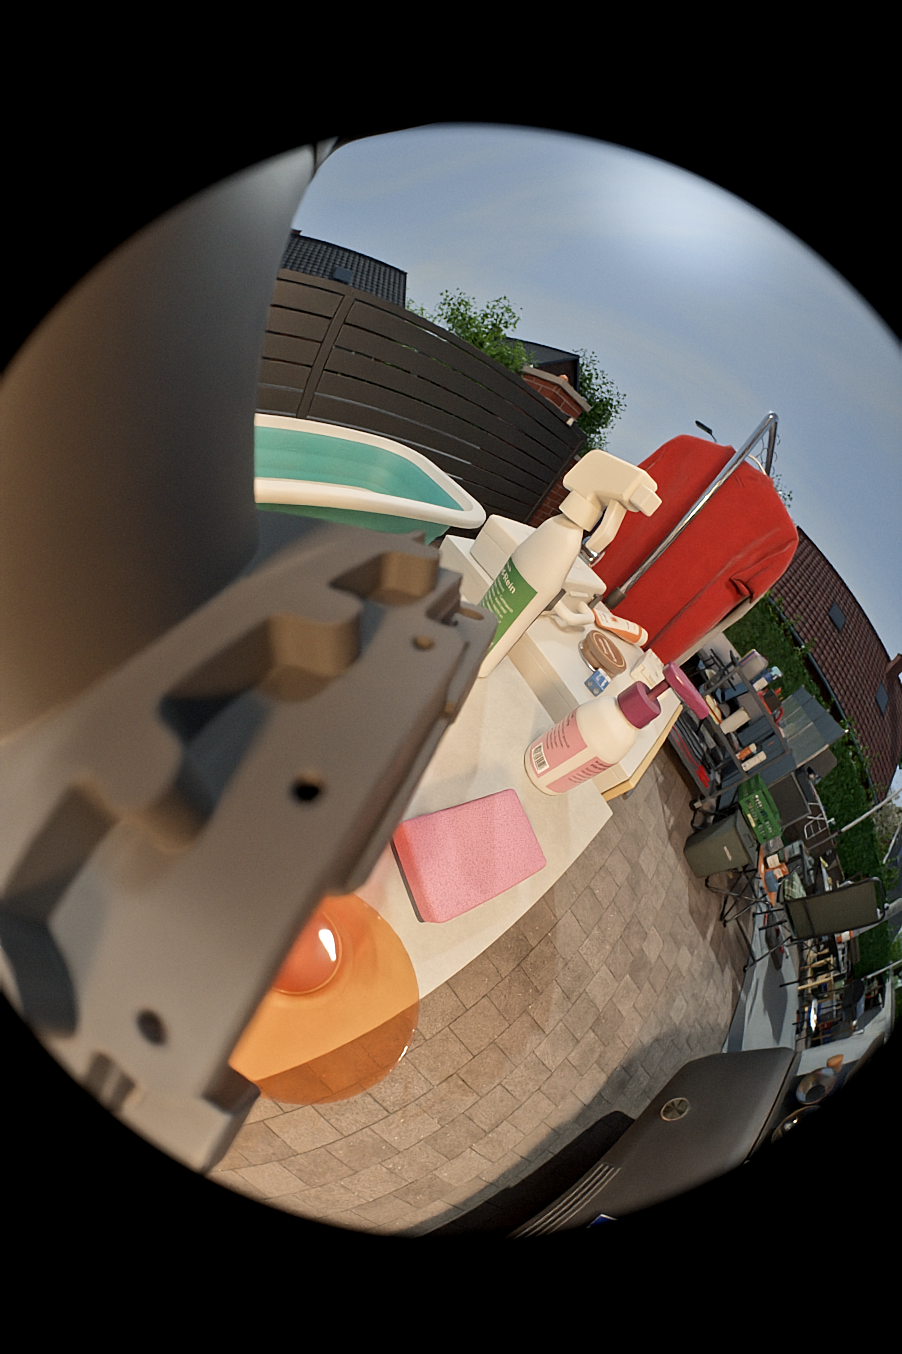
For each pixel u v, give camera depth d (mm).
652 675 490
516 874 180
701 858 1428
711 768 2068
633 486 172
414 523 291
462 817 190
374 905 159
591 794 313
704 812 1925
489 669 324
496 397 1477
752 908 1552
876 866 1636
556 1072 513
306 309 621
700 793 2113
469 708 303
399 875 179
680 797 1897
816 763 1363
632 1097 418
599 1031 663
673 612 717
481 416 1568
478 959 754
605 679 411
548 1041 604
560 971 812
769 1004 886
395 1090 369
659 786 1831
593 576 516
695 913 1258
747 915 1466
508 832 198
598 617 582
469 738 280
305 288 524
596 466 198
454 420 1524
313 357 852
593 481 202
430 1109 342
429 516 263
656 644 739
